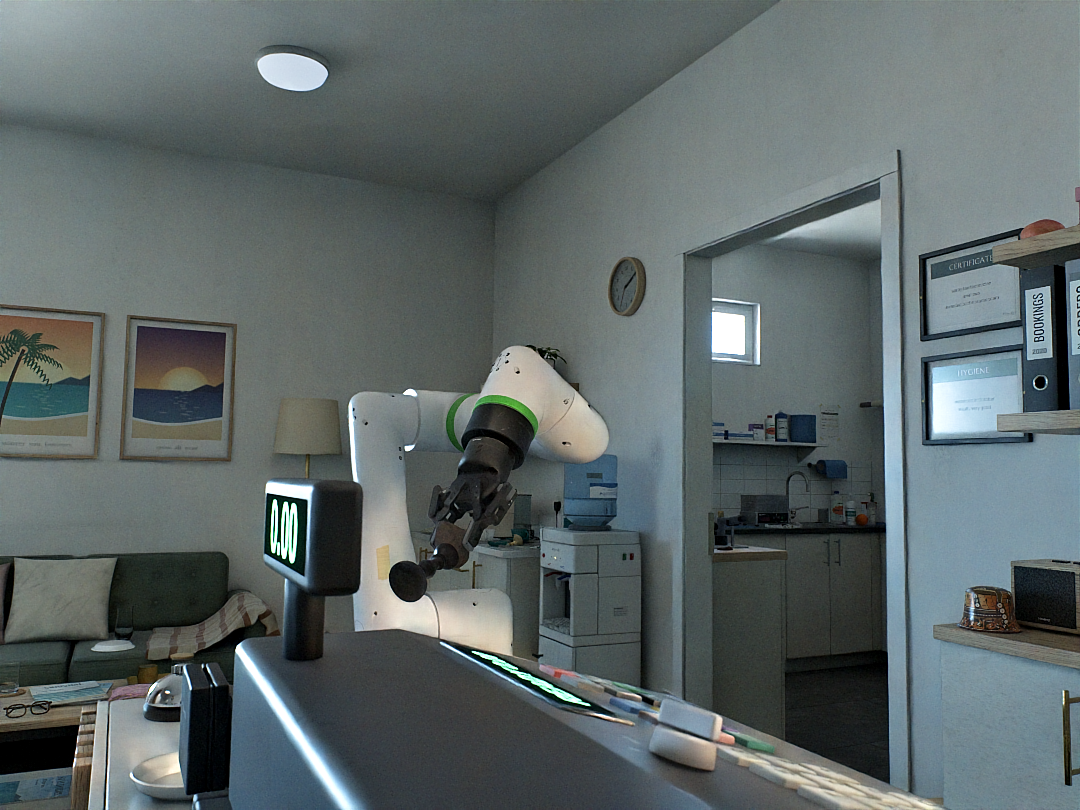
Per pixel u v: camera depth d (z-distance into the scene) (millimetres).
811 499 6290
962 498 2301
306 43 3413
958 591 2299
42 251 4287
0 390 4168
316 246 4872
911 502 2449
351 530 452
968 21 2356
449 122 4159
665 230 3644
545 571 3727
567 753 344
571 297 4386
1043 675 1675
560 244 4527
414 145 4458
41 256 4284
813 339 6408
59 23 3289
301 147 4511
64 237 4332
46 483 4230
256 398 4679
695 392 3470
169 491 4464
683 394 3454
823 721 4364
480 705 414
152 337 4473
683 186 3540
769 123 3077
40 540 4204
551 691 472
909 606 2438
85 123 4241
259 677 480
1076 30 2082
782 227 3097
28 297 4248
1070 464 2045
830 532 5557
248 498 4628
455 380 5177
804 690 4998
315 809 331
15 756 3644
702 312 3510
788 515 5709
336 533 449
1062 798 1630
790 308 6332
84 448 4306
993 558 2212
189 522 4496
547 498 4521
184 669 709
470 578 4112
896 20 2581
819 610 5502
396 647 548
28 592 3844
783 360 6272
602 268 4113
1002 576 2187
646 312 3746
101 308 4383
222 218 4664
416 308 5101
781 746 551
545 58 3505
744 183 3187
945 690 1869
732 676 3597
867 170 2637
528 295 4858
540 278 4727
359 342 4942
